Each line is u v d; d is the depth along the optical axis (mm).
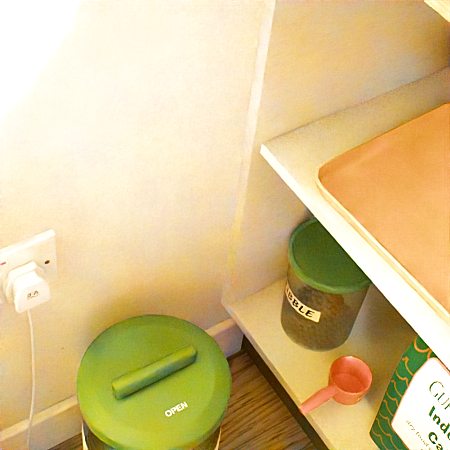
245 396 1424
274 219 1243
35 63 840
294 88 1061
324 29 1017
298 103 1087
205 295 1319
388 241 1006
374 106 1159
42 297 1030
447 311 927
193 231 1185
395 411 1124
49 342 1172
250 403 1417
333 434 1211
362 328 1328
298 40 1004
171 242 1173
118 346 1107
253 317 1324
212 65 982
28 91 858
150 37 900
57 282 1092
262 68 1008
